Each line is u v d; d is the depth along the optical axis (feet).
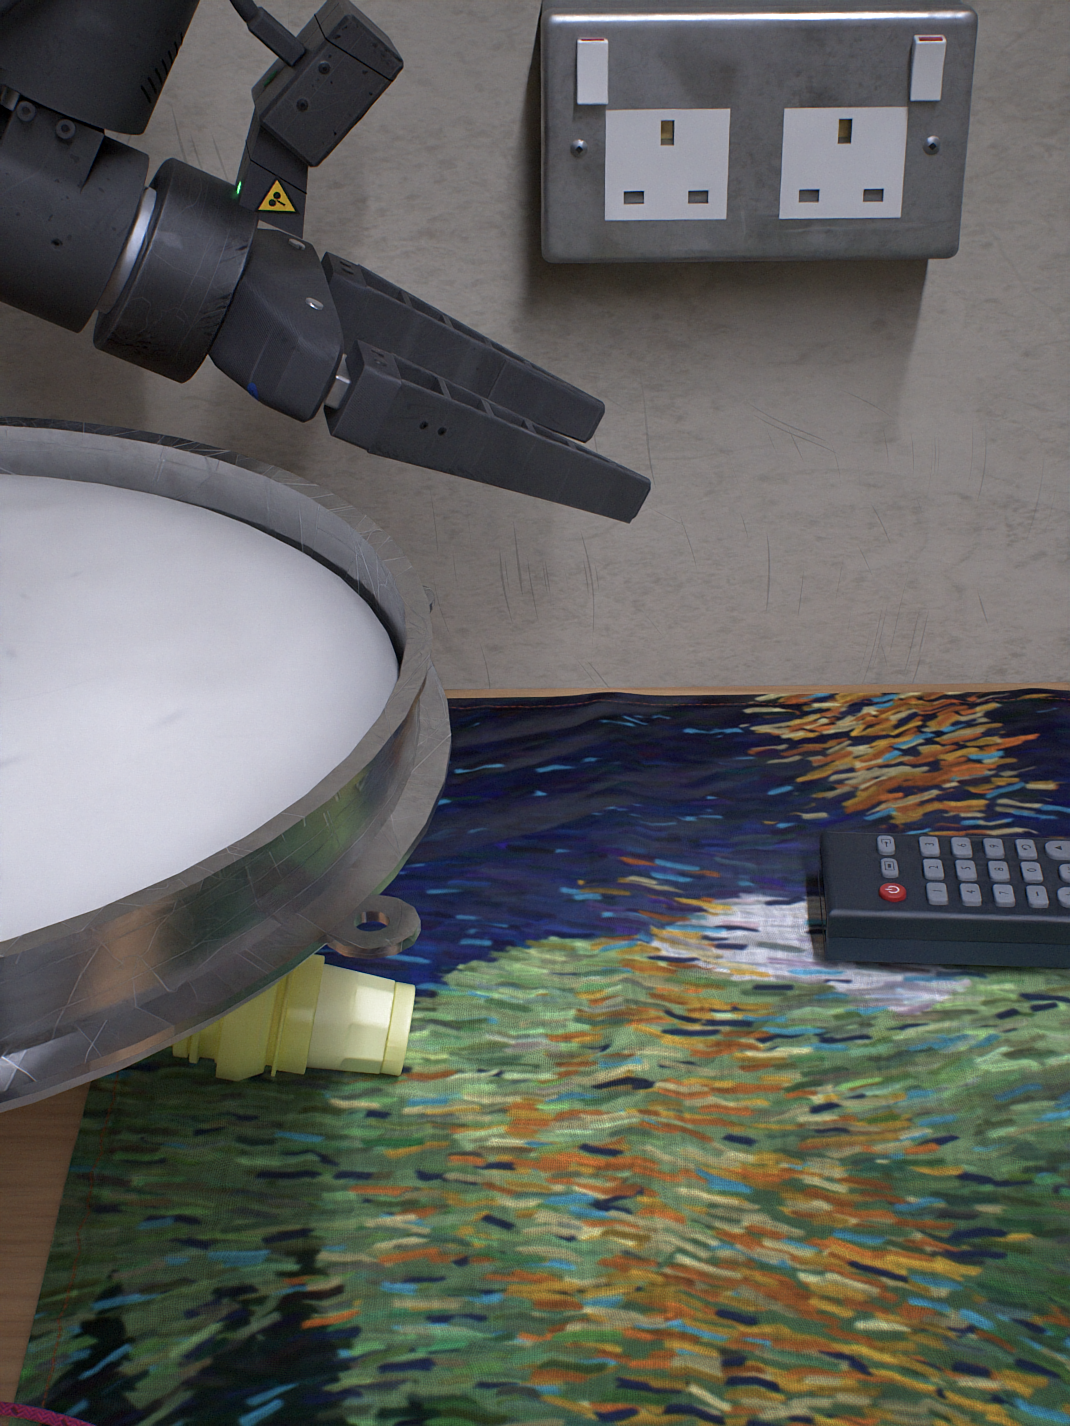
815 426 2.901
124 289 2.297
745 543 2.976
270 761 1.562
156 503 1.949
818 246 2.651
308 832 1.453
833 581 3.003
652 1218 2.074
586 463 2.380
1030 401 2.889
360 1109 2.223
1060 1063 2.280
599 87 2.543
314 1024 2.204
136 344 2.317
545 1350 1.939
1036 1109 2.217
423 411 2.271
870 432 2.906
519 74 2.689
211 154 2.728
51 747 1.580
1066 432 2.909
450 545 2.971
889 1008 2.362
